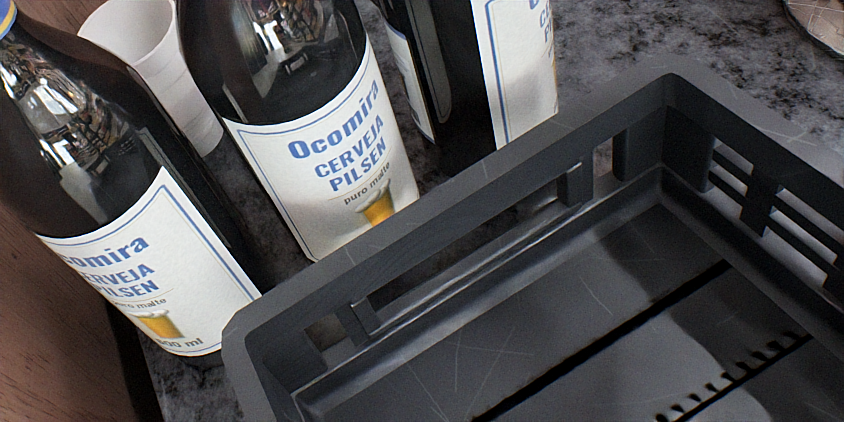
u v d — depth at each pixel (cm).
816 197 23.3
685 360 27.6
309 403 31.4
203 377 35.4
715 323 28.1
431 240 27.4
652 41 39.0
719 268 29.4
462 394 29.7
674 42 38.4
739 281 28.8
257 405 24.1
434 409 29.7
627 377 28.0
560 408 28.1
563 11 42.6
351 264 26.4
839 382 25.5
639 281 30.2
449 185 27.1
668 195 31.9
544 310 30.8
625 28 40.2
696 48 37.7
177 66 39.4
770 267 27.9
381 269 27.2
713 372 27.0
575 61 39.9
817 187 23.0
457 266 30.8
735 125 25.2
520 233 30.8
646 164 31.0
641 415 27.0
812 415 25.1
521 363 29.7
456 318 31.8
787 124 23.9
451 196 26.7
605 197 31.3
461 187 26.8
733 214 28.8
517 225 31.1
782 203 25.5
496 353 30.3
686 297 29.1
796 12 36.2
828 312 26.0
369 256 26.3
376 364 31.6
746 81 35.4
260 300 26.7
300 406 30.7
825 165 22.6
